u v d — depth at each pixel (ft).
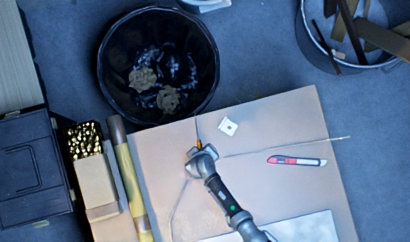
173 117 12.162
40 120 9.997
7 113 10.191
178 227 9.389
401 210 12.327
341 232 9.379
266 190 9.405
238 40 12.461
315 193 9.401
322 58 11.232
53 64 12.454
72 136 8.974
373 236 12.310
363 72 12.430
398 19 11.905
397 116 12.395
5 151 10.029
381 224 12.319
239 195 9.403
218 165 9.421
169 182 9.414
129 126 12.404
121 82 11.731
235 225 7.778
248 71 12.437
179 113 12.191
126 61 11.946
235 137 9.436
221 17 12.478
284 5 12.483
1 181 10.012
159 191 9.409
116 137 9.270
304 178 9.410
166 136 9.439
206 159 8.117
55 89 12.436
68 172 10.330
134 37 11.485
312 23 12.429
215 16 12.480
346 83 12.423
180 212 9.397
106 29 12.477
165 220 9.393
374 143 12.377
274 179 9.411
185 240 9.381
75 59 12.456
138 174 9.420
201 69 11.983
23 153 10.027
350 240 9.374
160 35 11.722
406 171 12.355
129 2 12.495
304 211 9.392
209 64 10.920
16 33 10.899
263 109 9.450
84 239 12.325
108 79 10.888
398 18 11.904
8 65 10.879
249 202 9.399
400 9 11.760
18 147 10.006
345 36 12.417
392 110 12.400
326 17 12.361
